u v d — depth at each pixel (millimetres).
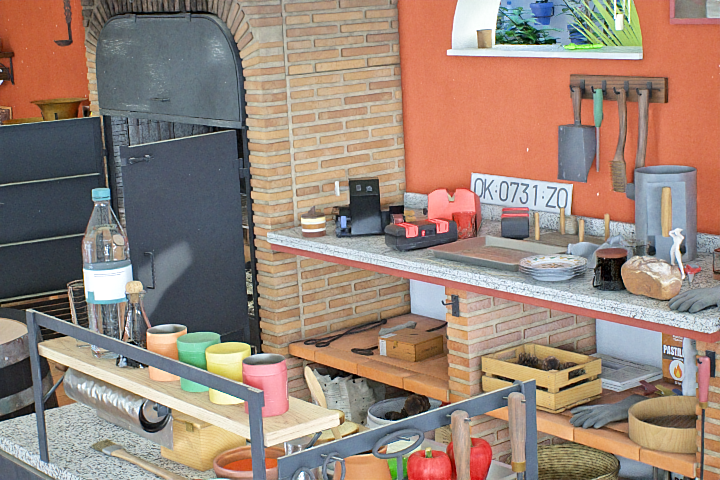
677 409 4073
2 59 8085
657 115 4393
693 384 4137
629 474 4719
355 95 5201
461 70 5064
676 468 3758
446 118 5169
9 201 5699
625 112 4437
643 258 3791
